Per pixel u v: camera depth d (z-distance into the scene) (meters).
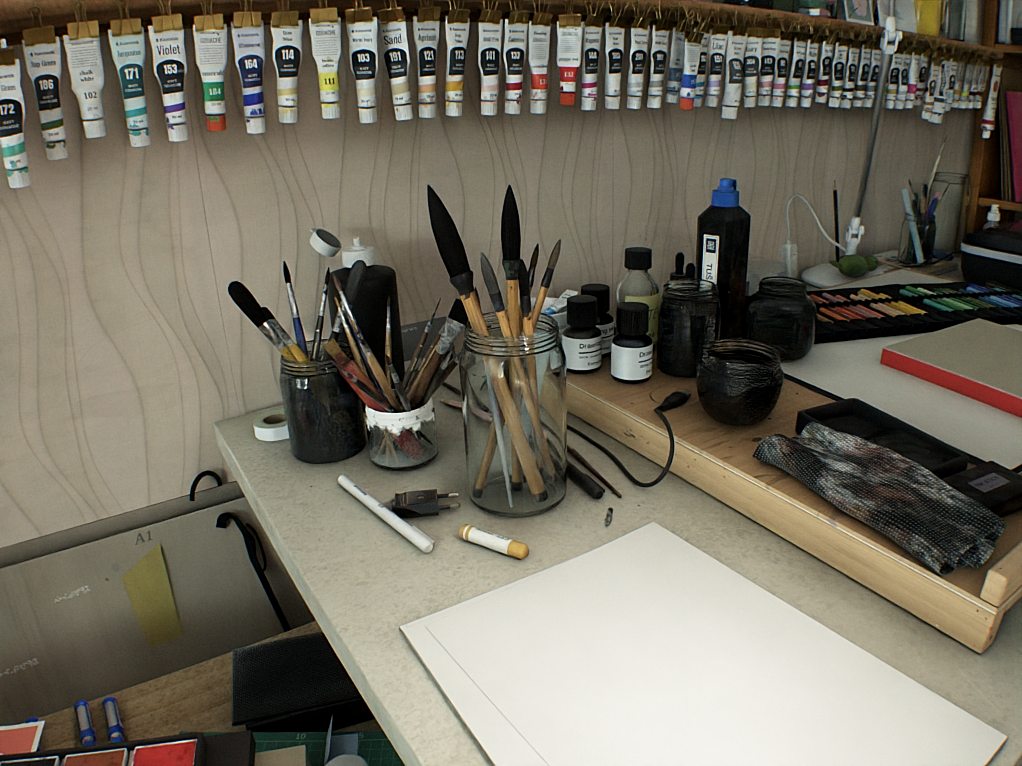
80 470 0.751
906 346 0.765
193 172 0.725
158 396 0.777
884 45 1.008
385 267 0.792
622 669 0.428
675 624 0.463
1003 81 1.468
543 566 0.536
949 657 0.416
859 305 0.952
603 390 0.740
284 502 0.633
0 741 0.548
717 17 0.906
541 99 0.788
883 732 0.365
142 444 0.782
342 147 0.804
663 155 1.066
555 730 0.387
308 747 0.556
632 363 0.740
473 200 0.918
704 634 0.453
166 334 0.762
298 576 0.549
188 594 0.823
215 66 0.599
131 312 0.734
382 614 0.491
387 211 0.859
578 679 0.423
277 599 0.885
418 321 0.929
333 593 0.513
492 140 0.905
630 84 0.853
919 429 0.620
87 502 0.765
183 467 0.817
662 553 0.537
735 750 0.365
